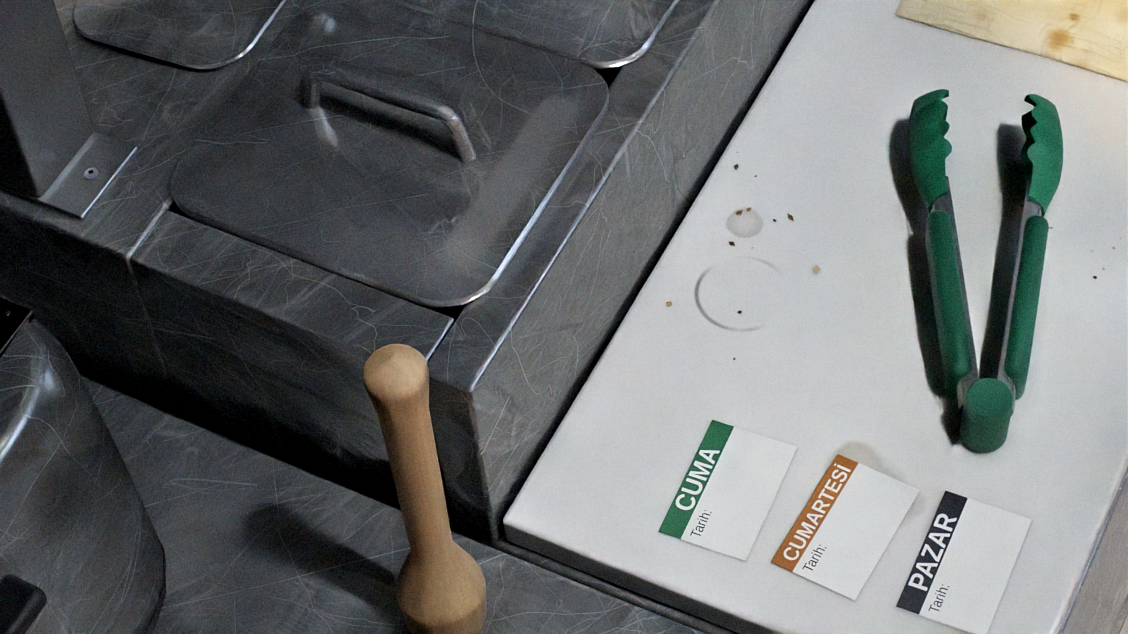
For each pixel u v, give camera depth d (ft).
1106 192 3.860
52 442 2.984
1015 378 3.519
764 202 3.892
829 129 3.988
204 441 3.651
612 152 3.503
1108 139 3.936
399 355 2.893
